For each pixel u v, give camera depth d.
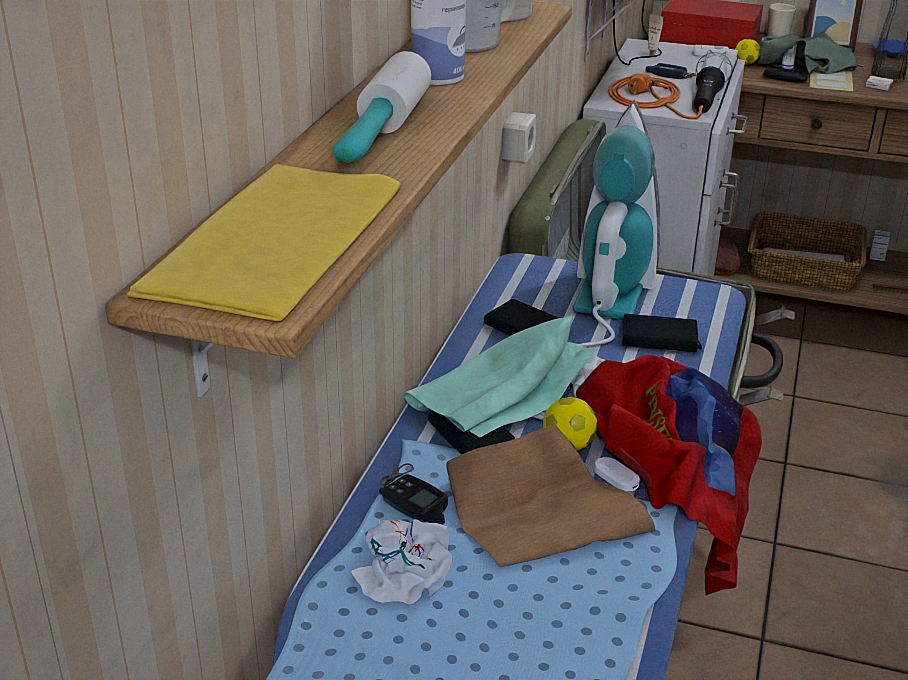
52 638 0.857
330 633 1.139
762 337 2.303
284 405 1.204
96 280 0.832
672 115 2.422
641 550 1.245
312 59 1.124
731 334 1.625
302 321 0.823
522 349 1.470
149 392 0.932
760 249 3.347
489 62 1.304
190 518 1.041
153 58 0.854
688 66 2.687
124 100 0.827
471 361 1.507
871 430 2.940
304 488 1.301
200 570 1.079
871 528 2.623
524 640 1.135
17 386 0.765
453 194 1.672
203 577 1.088
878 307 3.107
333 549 1.244
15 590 0.802
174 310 0.834
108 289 0.849
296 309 0.837
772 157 3.398
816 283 3.164
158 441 0.960
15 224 0.734
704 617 2.384
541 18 1.449
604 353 1.580
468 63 1.301
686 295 1.717
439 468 1.361
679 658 2.289
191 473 1.028
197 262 0.882
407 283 1.535
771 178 3.430
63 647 0.874
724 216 3.533
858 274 3.242
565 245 2.468
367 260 0.921
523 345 1.472
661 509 1.302
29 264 0.755
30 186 0.742
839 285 3.146
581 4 2.316
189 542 1.047
